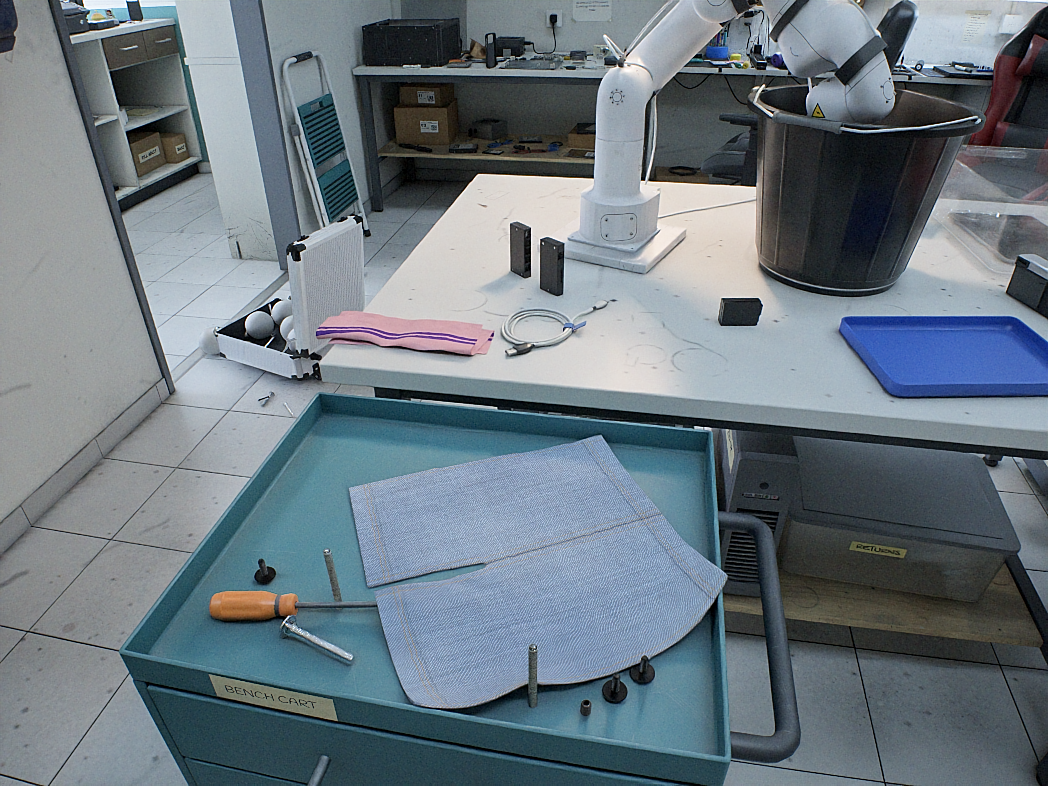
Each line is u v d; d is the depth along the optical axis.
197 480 1.978
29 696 1.396
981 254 1.226
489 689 0.525
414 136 3.936
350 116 3.557
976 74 3.151
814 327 0.997
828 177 0.973
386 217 3.835
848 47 0.940
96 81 3.762
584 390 0.873
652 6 3.679
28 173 1.721
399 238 3.560
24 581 1.659
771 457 1.194
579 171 4.227
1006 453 0.867
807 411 0.829
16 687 1.413
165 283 3.143
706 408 0.854
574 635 0.578
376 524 0.692
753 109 1.025
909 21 2.601
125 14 4.215
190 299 2.994
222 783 0.617
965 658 1.446
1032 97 3.012
